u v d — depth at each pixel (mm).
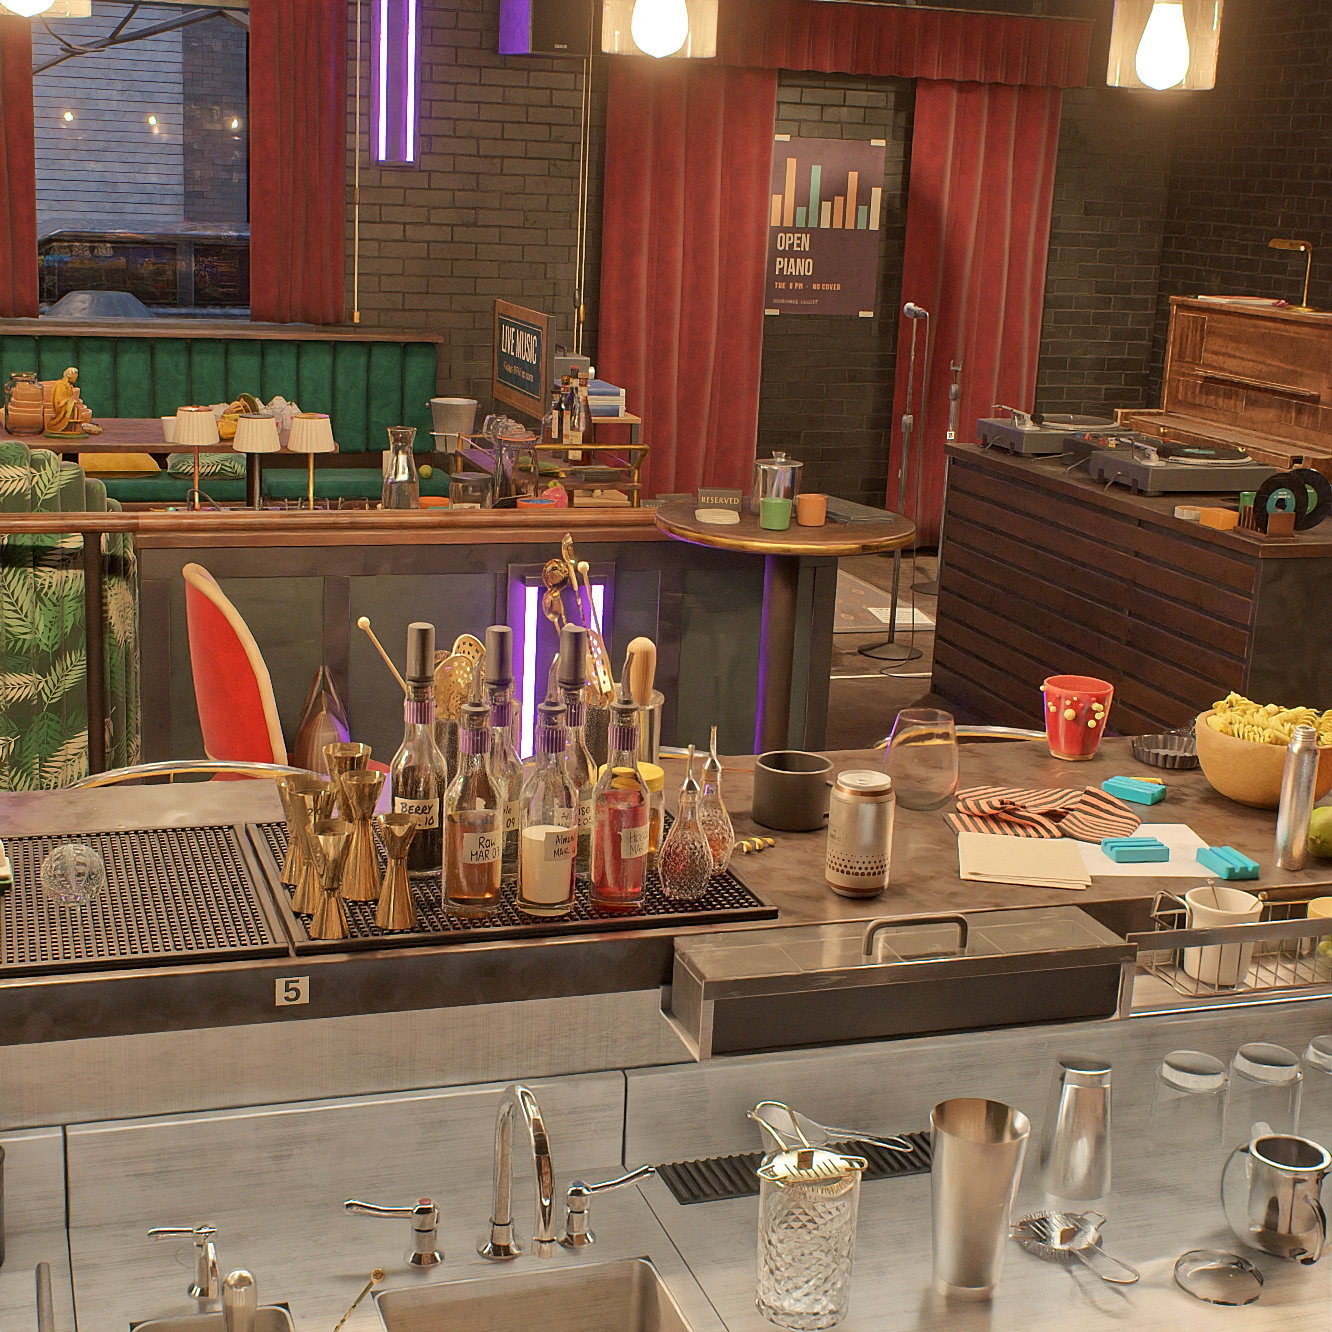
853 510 4511
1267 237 9201
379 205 8782
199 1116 1965
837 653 7808
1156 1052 2301
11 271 8298
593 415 8153
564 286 9125
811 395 9628
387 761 4750
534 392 8198
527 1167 2084
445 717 2116
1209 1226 2049
